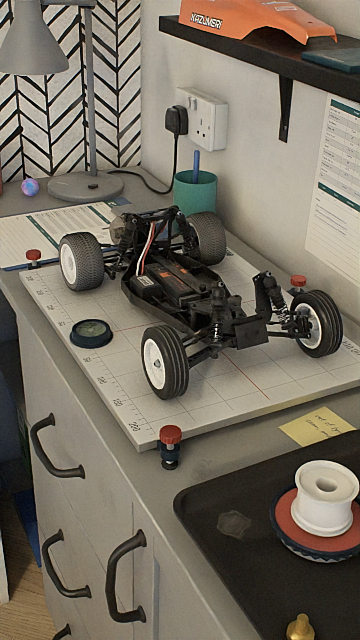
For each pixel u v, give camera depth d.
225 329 0.863
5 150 1.549
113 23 1.527
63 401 1.009
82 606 1.188
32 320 1.059
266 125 1.208
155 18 1.486
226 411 0.841
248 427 0.858
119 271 1.054
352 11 0.970
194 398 0.861
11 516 1.835
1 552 1.505
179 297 0.984
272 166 1.217
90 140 1.503
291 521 0.699
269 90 1.179
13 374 1.598
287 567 0.678
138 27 1.555
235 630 0.620
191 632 0.752
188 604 0.719
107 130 1.633
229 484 0.755
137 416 0.828
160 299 1.017
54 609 1.441
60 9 1.466
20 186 1.541
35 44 1.201
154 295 1.009
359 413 0.887
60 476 0.985
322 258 1.144
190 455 0.812
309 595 0.651
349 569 0.678
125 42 1.558
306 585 0.661
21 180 1.573
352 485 0.683
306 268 1.190
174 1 1.400
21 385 1.563
